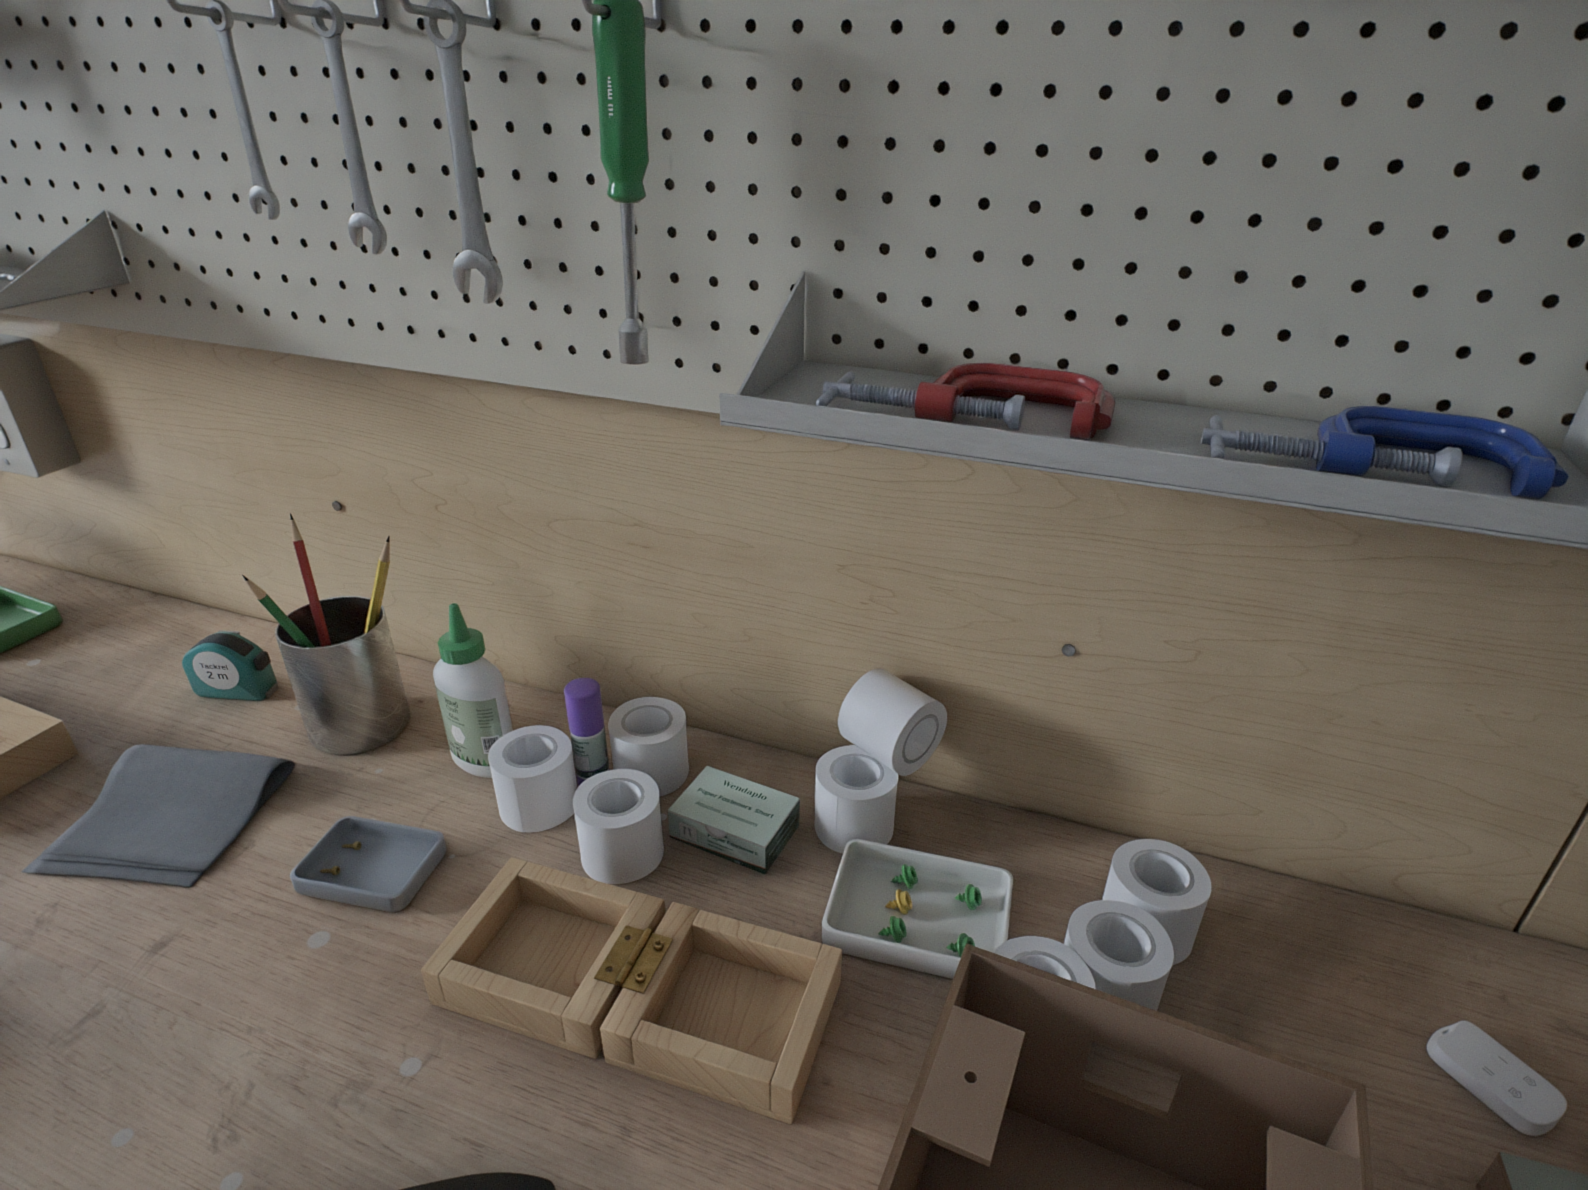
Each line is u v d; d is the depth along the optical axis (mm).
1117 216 453
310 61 564
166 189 649
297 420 754
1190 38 410
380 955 563
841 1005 537
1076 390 465
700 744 738
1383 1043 521
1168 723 610
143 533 898
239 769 675
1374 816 590
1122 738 627
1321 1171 355
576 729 660
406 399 704
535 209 559
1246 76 410
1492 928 592
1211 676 584
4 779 674
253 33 568
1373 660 543
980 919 589
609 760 720
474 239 527
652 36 488
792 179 498
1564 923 580
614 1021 493
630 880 614
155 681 801
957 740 676
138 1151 461
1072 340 488
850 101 470
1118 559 568
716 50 481
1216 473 382
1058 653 613
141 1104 482
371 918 586
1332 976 559
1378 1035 525
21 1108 479
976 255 514
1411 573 513
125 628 873
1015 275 482
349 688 693
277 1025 522
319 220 617
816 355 541
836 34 458
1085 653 607
